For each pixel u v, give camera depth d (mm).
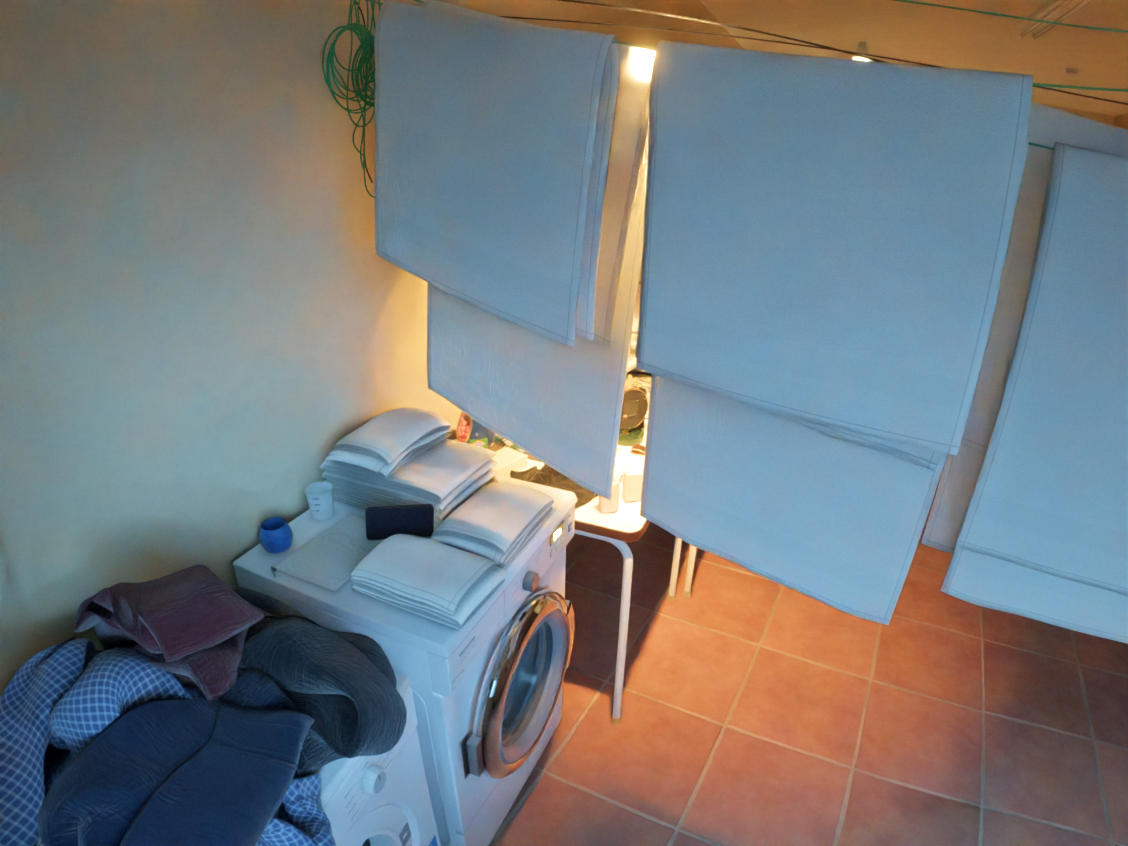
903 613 2443
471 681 1253
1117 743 1747
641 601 2514
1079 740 1780
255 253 1222
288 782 711
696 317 941
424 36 1000
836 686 2095
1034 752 1762
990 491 916
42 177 768
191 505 1186
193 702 721
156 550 1116
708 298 920
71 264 852
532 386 1381
